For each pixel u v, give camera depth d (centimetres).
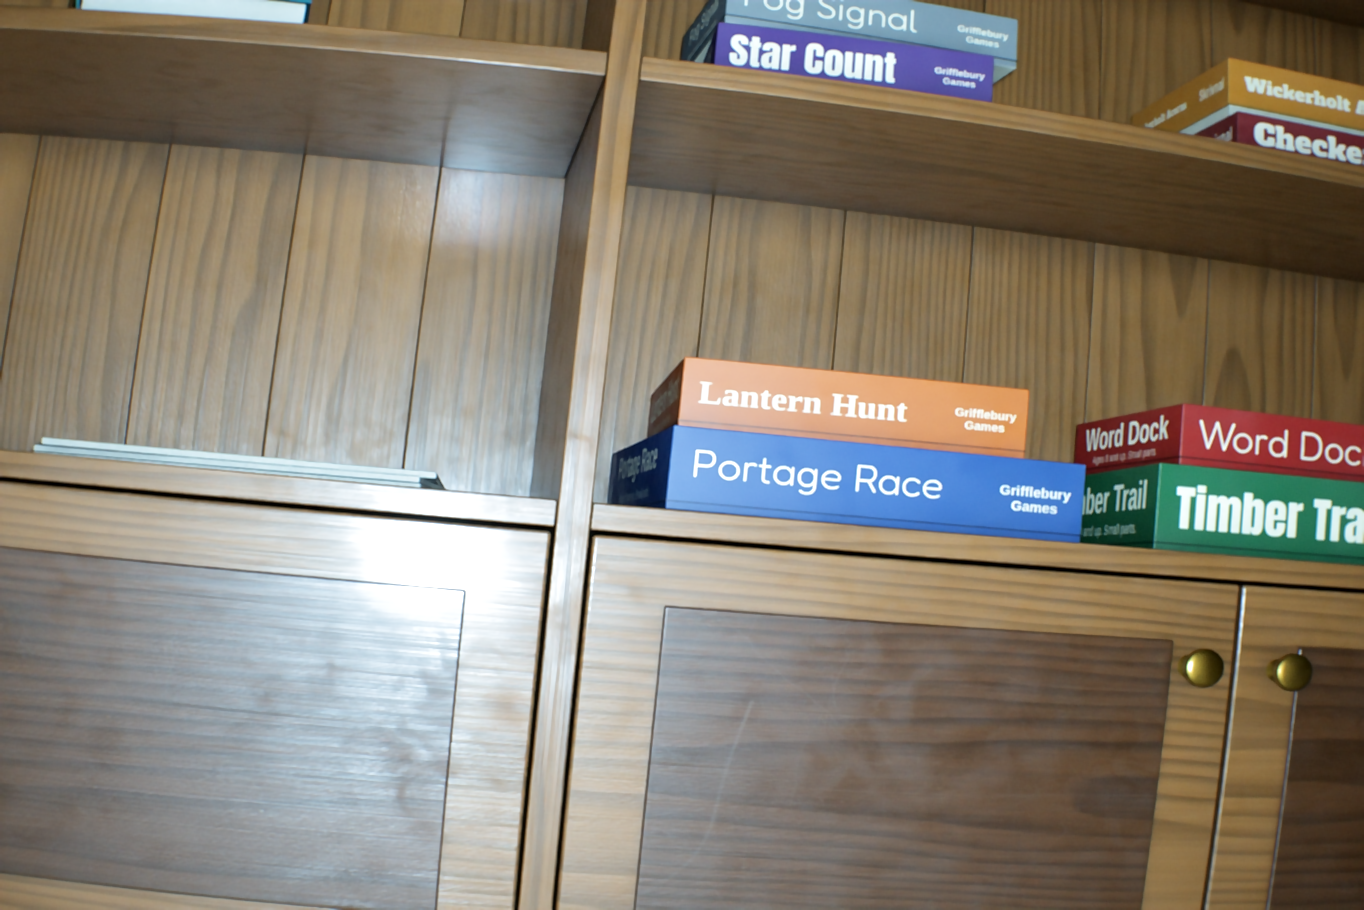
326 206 138.8
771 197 142.7
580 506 108.4
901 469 113.1
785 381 114.1
